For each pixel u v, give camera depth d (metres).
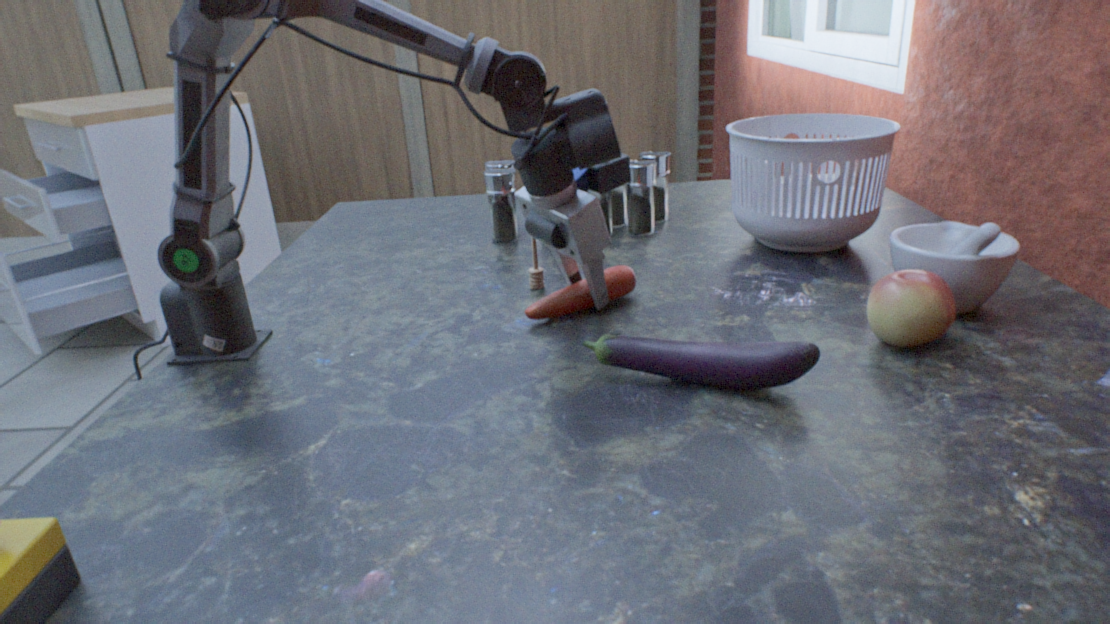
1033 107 1.049
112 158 2.453
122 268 3.054
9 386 2.483
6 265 2.308
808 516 0.513
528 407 0.677
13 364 2.651
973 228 0.842
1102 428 0.590
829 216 0.963
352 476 0.592
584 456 0.598
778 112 2.307
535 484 0.567
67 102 2.826
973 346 0.735
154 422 0.694
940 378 0.680
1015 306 0.818
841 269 0.959
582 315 0.869
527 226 0.811
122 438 0.670
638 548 0.493
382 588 0.473
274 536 0.528
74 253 3.093
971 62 1.202
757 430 0.618
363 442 0.638
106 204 2.496
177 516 0.557
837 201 0.954
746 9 2.637
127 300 2.615
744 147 0.992
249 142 0.841
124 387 2.423
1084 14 0.937
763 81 2.462
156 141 2.540
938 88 1.313
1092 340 0.731
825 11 1.921
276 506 0.561
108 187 2.464
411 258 1.114
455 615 0.448
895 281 0.725
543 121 0.718
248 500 0.570
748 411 0.647
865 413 0.632
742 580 0.461
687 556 0.484
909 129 1.432
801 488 0.542
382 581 0.479
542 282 0.959
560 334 0.823
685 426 0.630
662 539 0.500
